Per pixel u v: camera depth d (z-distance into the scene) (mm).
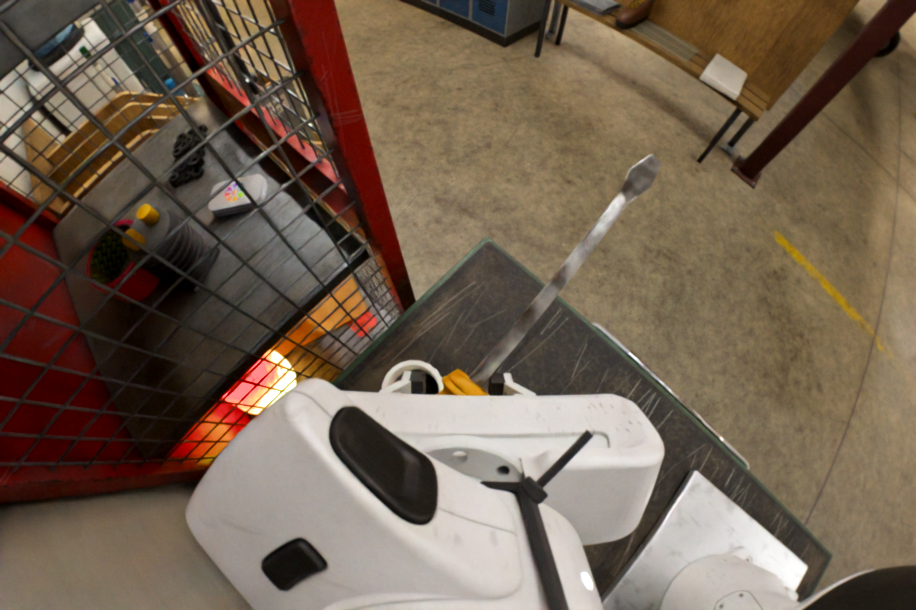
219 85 527
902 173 1861
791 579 335
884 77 2384
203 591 313
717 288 1508
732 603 267
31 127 627
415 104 1884
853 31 2715
